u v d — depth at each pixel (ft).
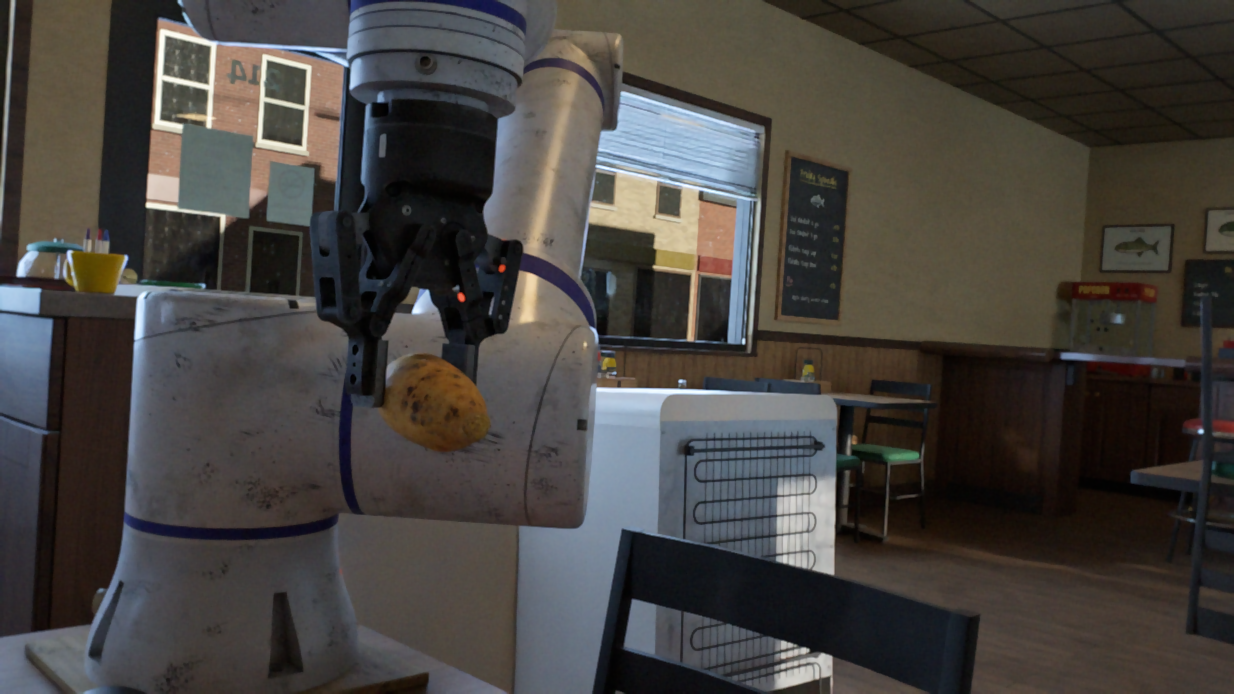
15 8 10.156
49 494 5.027
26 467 5.144
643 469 6.820
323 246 1.809
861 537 18.348
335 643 2.583
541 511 2.488
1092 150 29.395
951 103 23.610
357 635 2.752
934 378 23.740
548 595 7.554
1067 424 22.218
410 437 1.866
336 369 2.441
